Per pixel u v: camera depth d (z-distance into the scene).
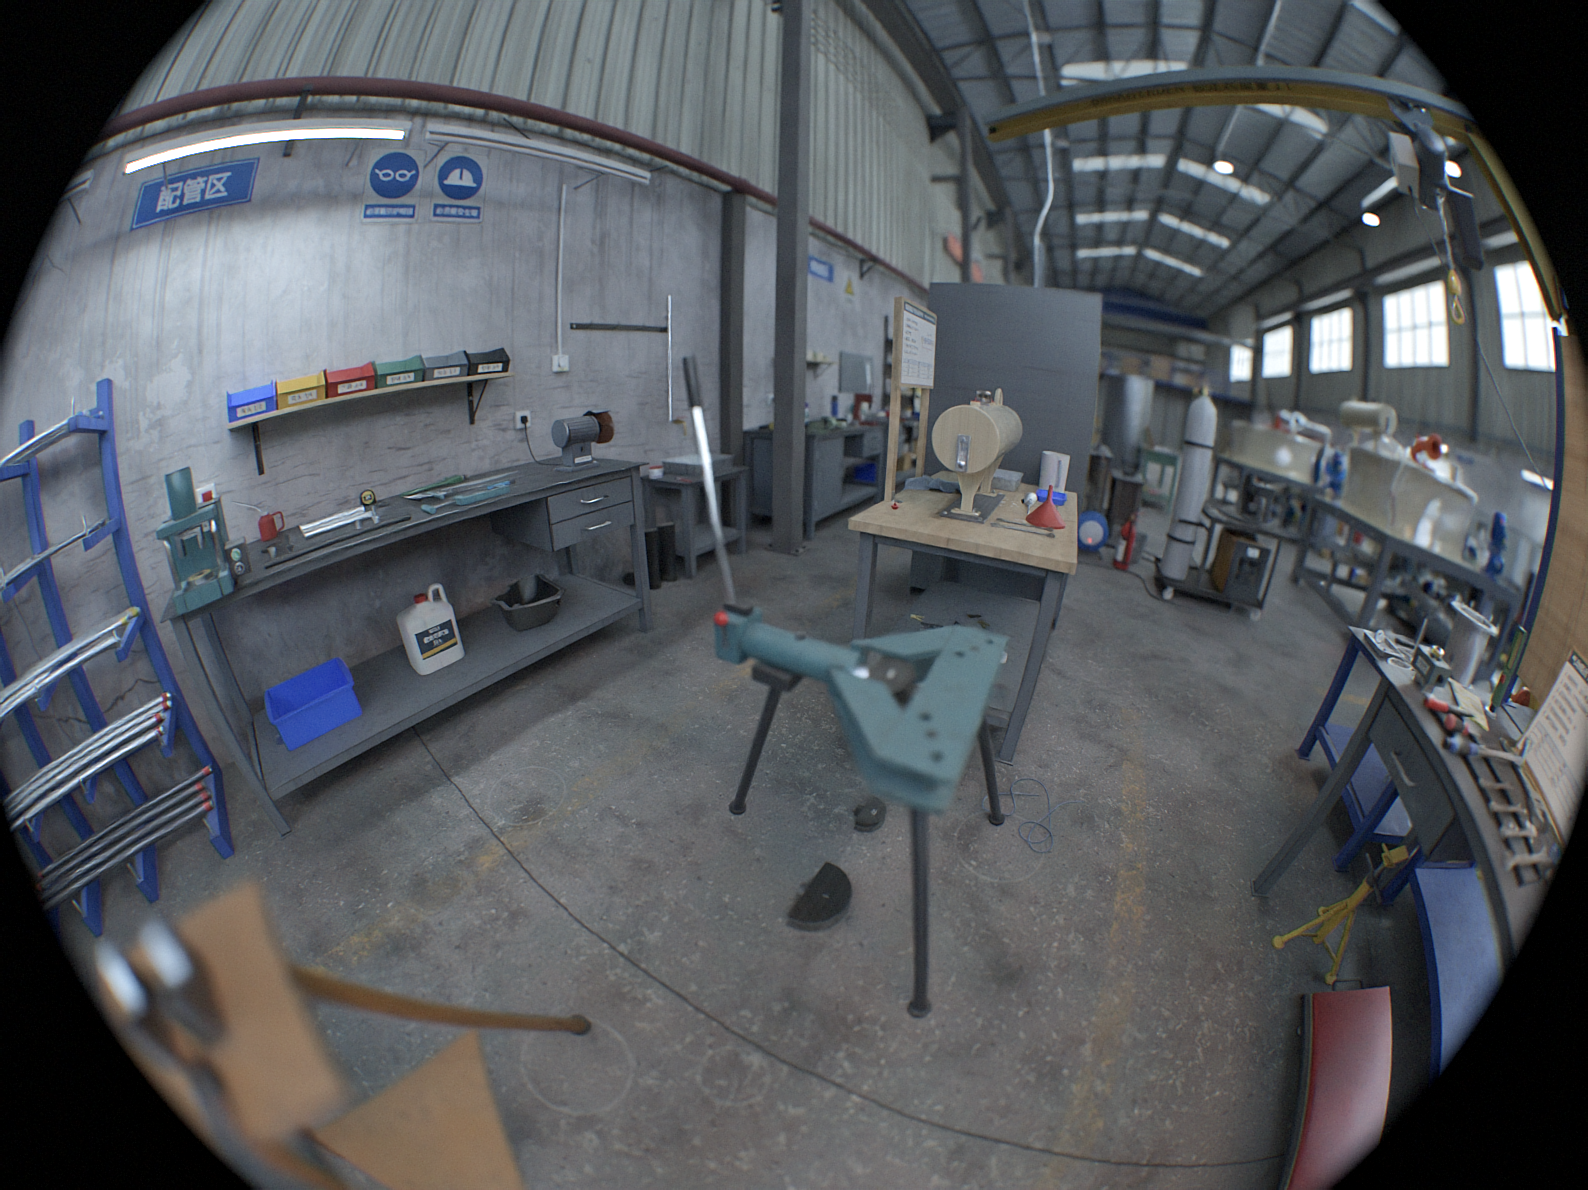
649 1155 0.461
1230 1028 0.510
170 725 0.687
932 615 2.305
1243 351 15.686
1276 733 1.502
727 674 2.143
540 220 1.960
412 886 0.965
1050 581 1.354
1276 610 2.701
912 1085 0.634
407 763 1.417
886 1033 0.764
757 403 4.007
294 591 1.399
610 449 2.837
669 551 3.002
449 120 1.286
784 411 3.240
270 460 1.209
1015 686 1.744
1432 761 0.338
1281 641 2.263
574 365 2.457
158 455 0.728
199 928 0.117
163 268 0.471
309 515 1.418
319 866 0.894
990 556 1.402
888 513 1.685
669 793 1.477
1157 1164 0.261
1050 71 4.603
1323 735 1.194
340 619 1.613
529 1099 0.522
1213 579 2.906
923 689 0.916
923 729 0.805
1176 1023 0.599
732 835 1.332
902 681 0.970
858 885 1.170
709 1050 0.722
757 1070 0.683
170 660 0.854
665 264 2.781
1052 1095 0.540
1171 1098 0.414
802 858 1.260
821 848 1.294
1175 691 1.914
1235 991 0.602
